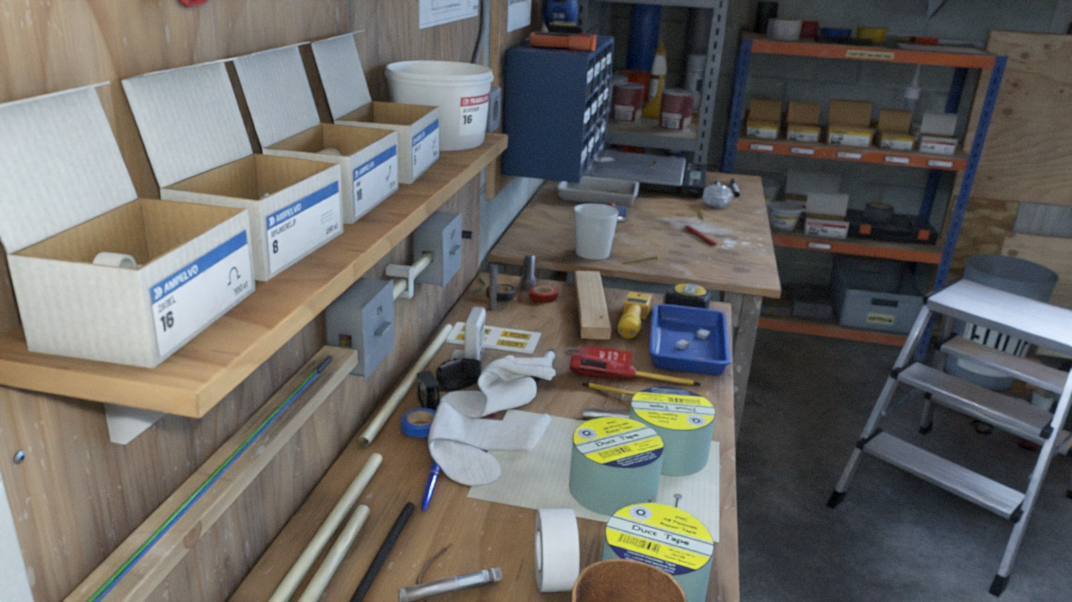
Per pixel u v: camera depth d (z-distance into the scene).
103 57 0.548
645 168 2.324
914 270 3.577
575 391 1.214
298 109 0.772
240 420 0.789
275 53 0.744
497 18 1.551
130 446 0.630
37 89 0.498
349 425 1.068
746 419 2.815
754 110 3.203
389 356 1.187
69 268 0.448
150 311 0.455
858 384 3.090
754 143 3.104
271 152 0.704
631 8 3.436
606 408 1.173
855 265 3.609
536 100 1.646
